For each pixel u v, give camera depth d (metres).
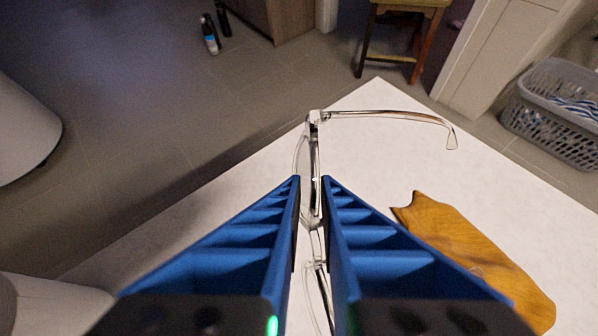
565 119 1.124
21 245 1.145
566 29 1.382
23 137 1.257
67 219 1.206
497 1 1.045
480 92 1.302
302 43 1.943
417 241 0.066
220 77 1.757
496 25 1.092
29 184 1.330
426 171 0.349
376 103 0.428
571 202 0.315
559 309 0.253
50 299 0.204
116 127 1.534
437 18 1.274
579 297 0.258
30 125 1.286
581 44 1.771
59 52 2.037
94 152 1.431
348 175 0.352
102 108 1.636
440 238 0.287
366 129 0.397
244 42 1.990
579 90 1.386
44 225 1.194
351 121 0.408
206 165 1.344
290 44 1.943
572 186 1.177
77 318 0.219
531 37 1.022
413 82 1.594
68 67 1.913
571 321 0.247
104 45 2.064
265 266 0.061
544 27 0.975
